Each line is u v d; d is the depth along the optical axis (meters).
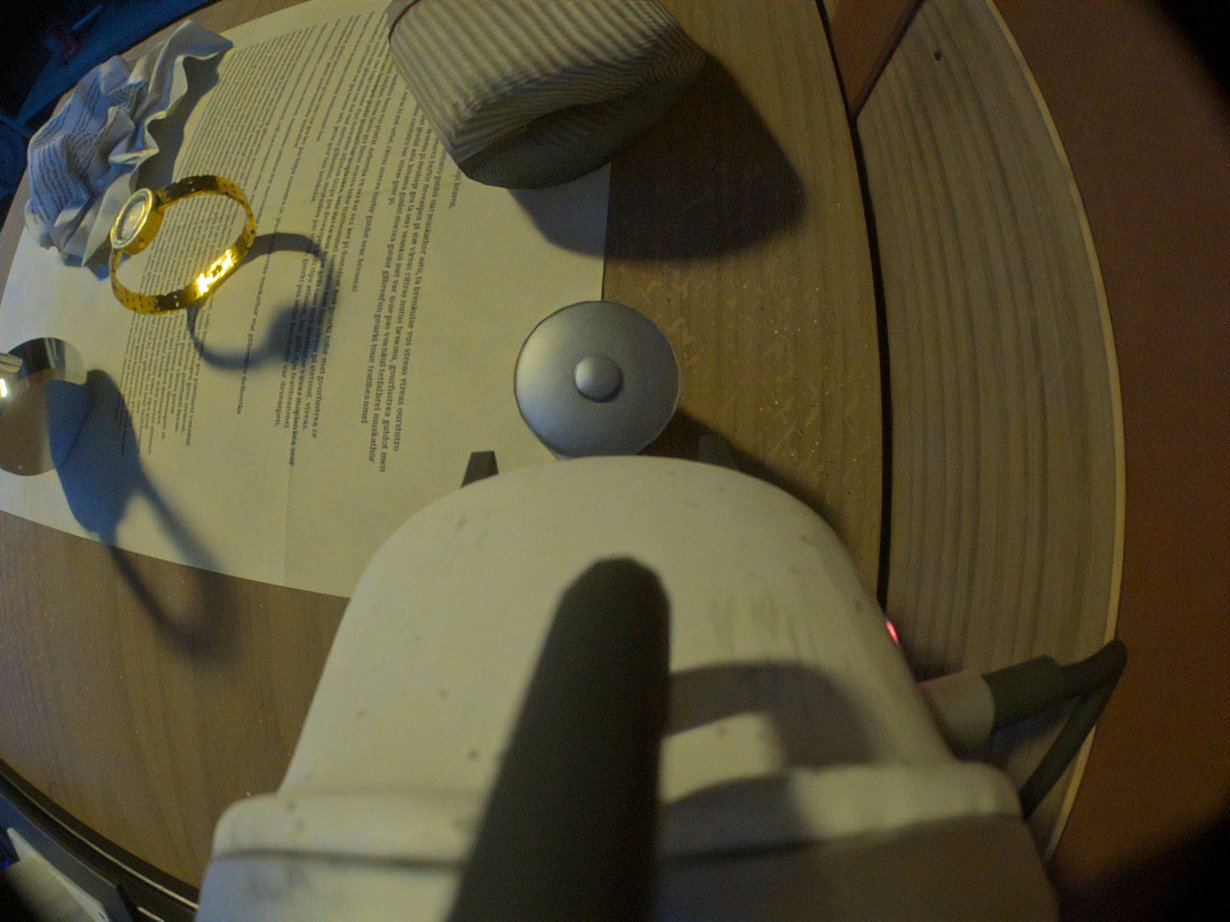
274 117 0.187
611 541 0.054
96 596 0.175
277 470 0.175
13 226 0.198
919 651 0.148
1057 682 0.054
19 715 0.172
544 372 0.113
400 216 0.180
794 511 0.065
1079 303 0.082
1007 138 0.095
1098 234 0.069
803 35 0.184
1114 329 0.069
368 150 0.183
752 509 0.061
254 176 0.185
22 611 0.177
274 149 0.186
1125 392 0.068
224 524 0.175
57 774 0.169
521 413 0.113
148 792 0.168
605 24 0.127
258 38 0.194
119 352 0.182
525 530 0.057
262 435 0.176
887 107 0.159
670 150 0.180
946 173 0.129
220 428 0.177
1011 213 0.101
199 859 0.165
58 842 0.123
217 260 0.180
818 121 0.180
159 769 0.169
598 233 0.177
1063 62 0.062
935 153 0.133
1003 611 0.108
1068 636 0.083
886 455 0.184
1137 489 0.065
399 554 0.062
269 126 0.187
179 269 0.183
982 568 0.120
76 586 0.176
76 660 0.174
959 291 0.132
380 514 0.173
